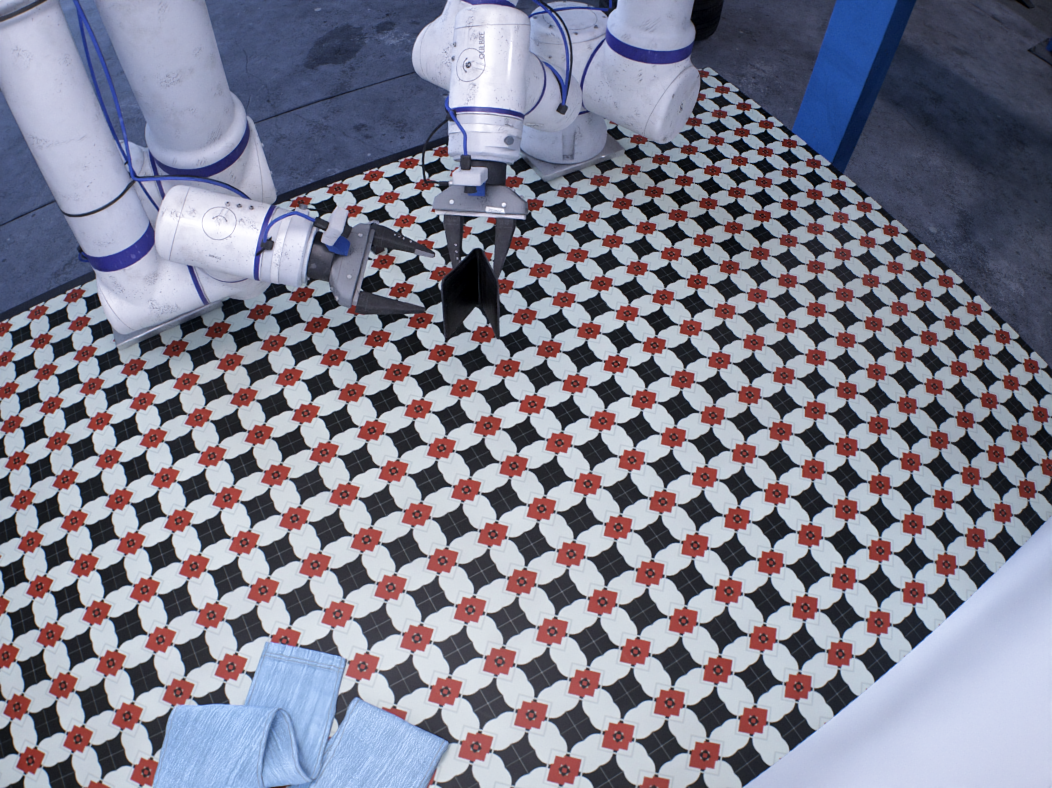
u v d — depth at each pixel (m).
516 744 0.836
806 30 3.380
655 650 0.909
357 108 2.797
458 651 0.900
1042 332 2.258
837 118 1.949
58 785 0.757
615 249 1.322
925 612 0.940
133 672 0.854
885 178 2.686
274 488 1.021
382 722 0.823
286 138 2.676
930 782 0.362
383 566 0.962
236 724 0.808
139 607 0.905
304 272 0.861
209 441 1.060
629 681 0.885
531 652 0.903
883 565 0.982
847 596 0.954
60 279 2.232
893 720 0.591
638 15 1.092
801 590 0.959
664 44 1.114
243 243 0.822
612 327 1.215
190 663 0.868
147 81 0.794
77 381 1.113
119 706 0.826
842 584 0.965
